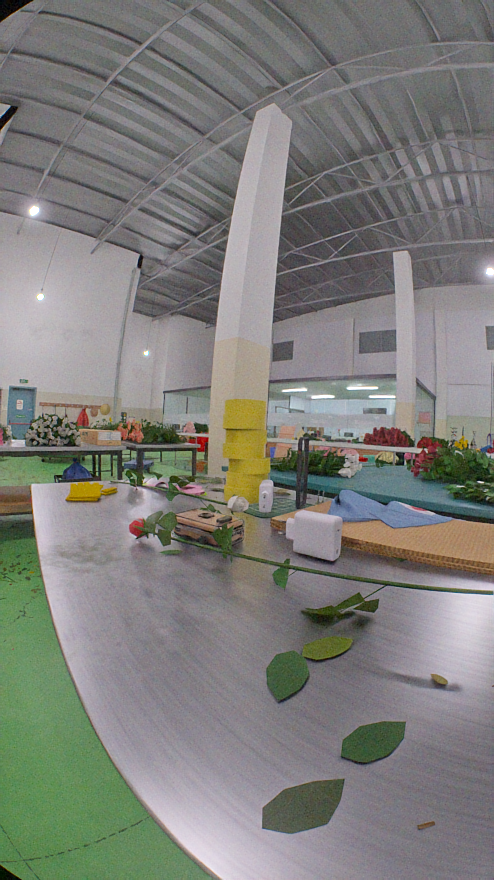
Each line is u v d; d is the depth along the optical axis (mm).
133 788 69
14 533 1891
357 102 3934
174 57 2187
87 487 706
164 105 3545
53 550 332
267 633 245
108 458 8141
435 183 6586
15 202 4559
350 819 67
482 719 124
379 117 4399
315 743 124
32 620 980
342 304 16187
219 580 343
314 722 143
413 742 118
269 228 3769
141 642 203
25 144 2758
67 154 3903
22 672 637
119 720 116
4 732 322
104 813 242
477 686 158
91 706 118
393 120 4437
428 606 289
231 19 1444
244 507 552
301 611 287
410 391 8853
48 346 7453
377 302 15057
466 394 12895
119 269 9150
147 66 2211
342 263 11896
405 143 5182
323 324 16779
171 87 3050
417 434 14172
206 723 133
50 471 5039
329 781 94
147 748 101
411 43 1931
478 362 12523
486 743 102
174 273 11738
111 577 303
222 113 4199
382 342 15047
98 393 9281
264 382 3986
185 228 8793
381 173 6513
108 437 2449
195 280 12618
